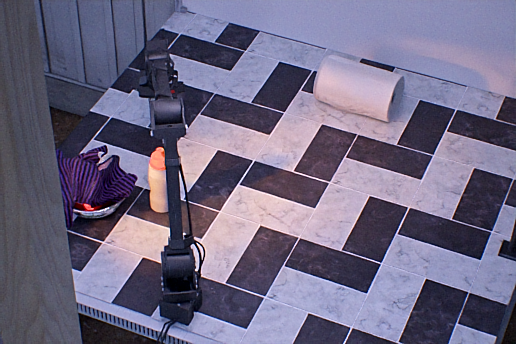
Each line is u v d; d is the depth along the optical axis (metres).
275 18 3.850
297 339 2.919
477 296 3.041
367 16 3.691
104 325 3.856
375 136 3.514
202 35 3.885
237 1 3.869
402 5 3.609
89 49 4.405
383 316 2.982
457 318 2.983
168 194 2.816
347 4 3.692
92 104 4.590
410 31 3.661
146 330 2.956
